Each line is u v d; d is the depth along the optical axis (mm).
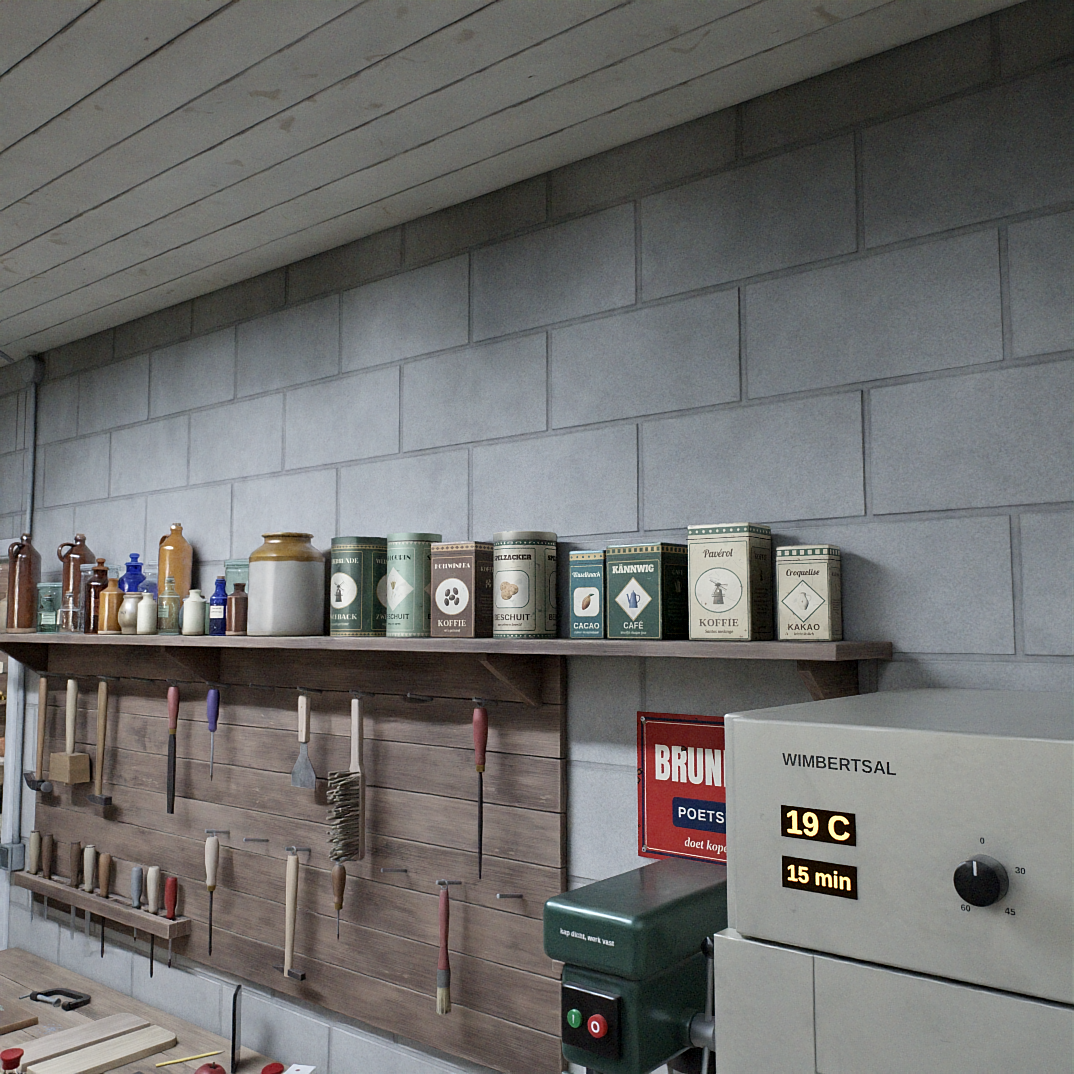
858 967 877
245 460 2497
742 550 1517
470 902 1916
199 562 2599
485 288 2022
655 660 1719
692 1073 1335
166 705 2608
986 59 1436
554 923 1233
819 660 1328
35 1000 2627
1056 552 1340
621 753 1751
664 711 1702
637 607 1617
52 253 2357
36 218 2155
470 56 1541
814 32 1481
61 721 2949
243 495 2492
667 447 1730
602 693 1784
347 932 2125
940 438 1444
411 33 1481
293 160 1886
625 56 1542
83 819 2836
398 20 1449
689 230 1730
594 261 1854
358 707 2073
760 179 1650
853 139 1554
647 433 1757
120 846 2705
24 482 3245
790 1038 912
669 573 1607
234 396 2547
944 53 1474
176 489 2687
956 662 1412
